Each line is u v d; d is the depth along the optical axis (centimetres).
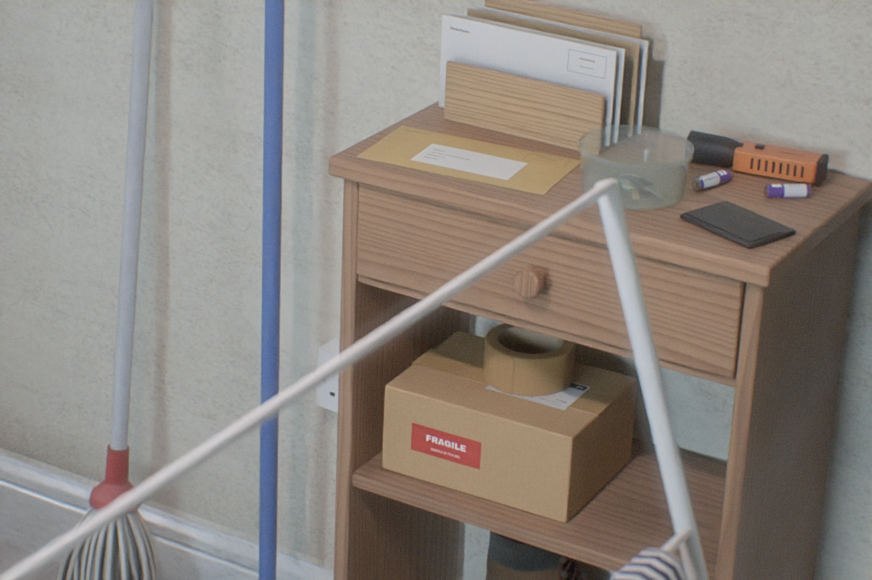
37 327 319.2
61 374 319.8
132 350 296.4
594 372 261.3
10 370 324.9
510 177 239.3
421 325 265.9
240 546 311.7
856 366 253.9
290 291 293.0
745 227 227.7
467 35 252.5
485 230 237.6
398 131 251.3
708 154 244.3
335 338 291.5
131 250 291.2
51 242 312.3
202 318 302.5
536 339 261.6
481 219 237.4
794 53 245.2
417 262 243.6
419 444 256.4
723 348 227.3
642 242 226.5
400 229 243.3
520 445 249.6
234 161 290.7
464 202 236.1
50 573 328.0
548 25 251.7
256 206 291.2
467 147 247.0
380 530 269.3
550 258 234.5
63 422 322.8
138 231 291.0
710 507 255.3
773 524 244.7
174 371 308.3
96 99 299.3
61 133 304.6
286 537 307.8
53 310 316.4
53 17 298.5
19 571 94.4
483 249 238.5
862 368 253.6
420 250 242.8
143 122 286.2
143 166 288.5
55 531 329.1
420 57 270.5
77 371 318.0
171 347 307.2
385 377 261.0
